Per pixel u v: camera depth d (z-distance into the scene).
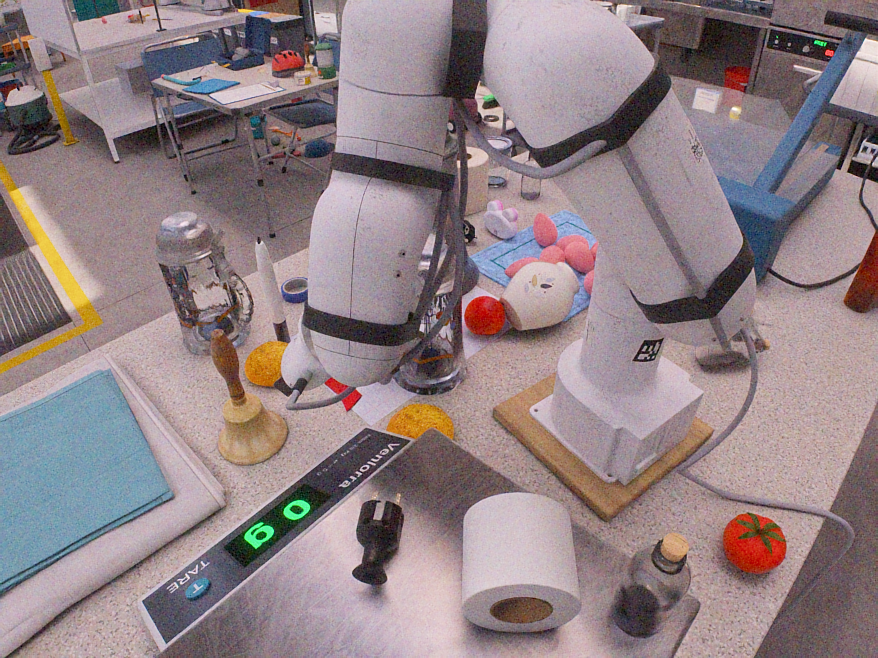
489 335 0.772
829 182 1.165
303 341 0.489
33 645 0.439
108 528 0.509
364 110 0.350
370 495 0.460
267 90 2.521
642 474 0.566
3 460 0.565
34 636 0.446
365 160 0.353
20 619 0.439
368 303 0.382
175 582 0.451
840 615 1.251
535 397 0.657
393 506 0.413
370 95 0.342
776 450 0.598
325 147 3.672
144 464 0.568
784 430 0.620
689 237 0.316
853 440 0.601
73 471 0.559
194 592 0.424
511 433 0.634
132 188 3.416
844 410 0.639
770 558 0.459
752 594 0.470
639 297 0.362
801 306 0.806
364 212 0.352
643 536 0.525
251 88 2.567
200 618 0.398
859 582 1.314
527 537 0.343
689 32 3.518
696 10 3.319
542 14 0.269
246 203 3.156
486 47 0.317
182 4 4.637
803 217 1.032
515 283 0.743
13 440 0.589
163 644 0.383
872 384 0.671
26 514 0.513
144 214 3.107
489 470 0.477
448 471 0.478
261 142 3.950
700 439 0.598
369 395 0.687
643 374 0.531
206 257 0.676
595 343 0.531
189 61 3.410
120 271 2.623
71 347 2.172
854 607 1.263
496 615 0.351
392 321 0.395
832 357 0.715
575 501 0.560
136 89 4.444
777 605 0.460
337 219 0.356
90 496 0.535
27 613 0.443
